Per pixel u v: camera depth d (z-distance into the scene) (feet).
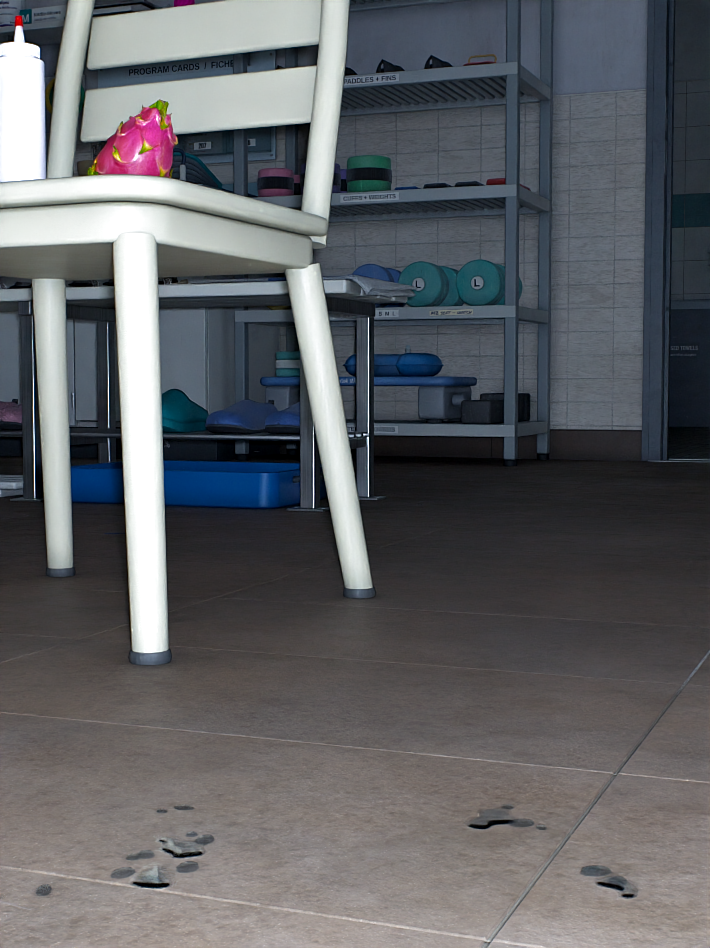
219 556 6.944
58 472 6.080
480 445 16.358
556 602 5.481
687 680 4.058
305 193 5.425
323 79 5.451
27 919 2.240
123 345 4.324
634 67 15.489
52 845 2.595
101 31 6.054
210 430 9.963
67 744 3.319
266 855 2.543
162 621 4.283
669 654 4.427
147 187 4.283
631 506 9.808
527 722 3.533
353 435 10.044
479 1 16.067
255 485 9.561
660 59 15.333
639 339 15.637
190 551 7.152
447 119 16.273
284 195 15.551
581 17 15.664
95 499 10.027
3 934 2.180
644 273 15.535
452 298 15.588
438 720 3.554
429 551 7.157
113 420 11.200
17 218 4.483
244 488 9.594
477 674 4.118
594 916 2.257
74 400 15.968
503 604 5.431
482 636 4.742
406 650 4.491
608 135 15.624
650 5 15.336
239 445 15.731
